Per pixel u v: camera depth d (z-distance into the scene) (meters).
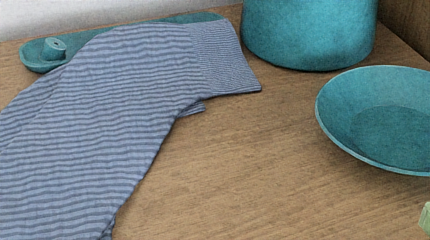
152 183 0.360
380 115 0.408
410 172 0.338
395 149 0.381
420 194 0.357
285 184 0.362
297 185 0.361
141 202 0.348
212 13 0.503
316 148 0.388
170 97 0.413
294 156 0.382
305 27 0.434
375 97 0.416
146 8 0.524
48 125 0.387
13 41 0.483
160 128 0.389
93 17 0.512
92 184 0.346
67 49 0.468
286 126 0.405
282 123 0.407
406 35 0.512
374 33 0.467
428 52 0.490
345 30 0.438
